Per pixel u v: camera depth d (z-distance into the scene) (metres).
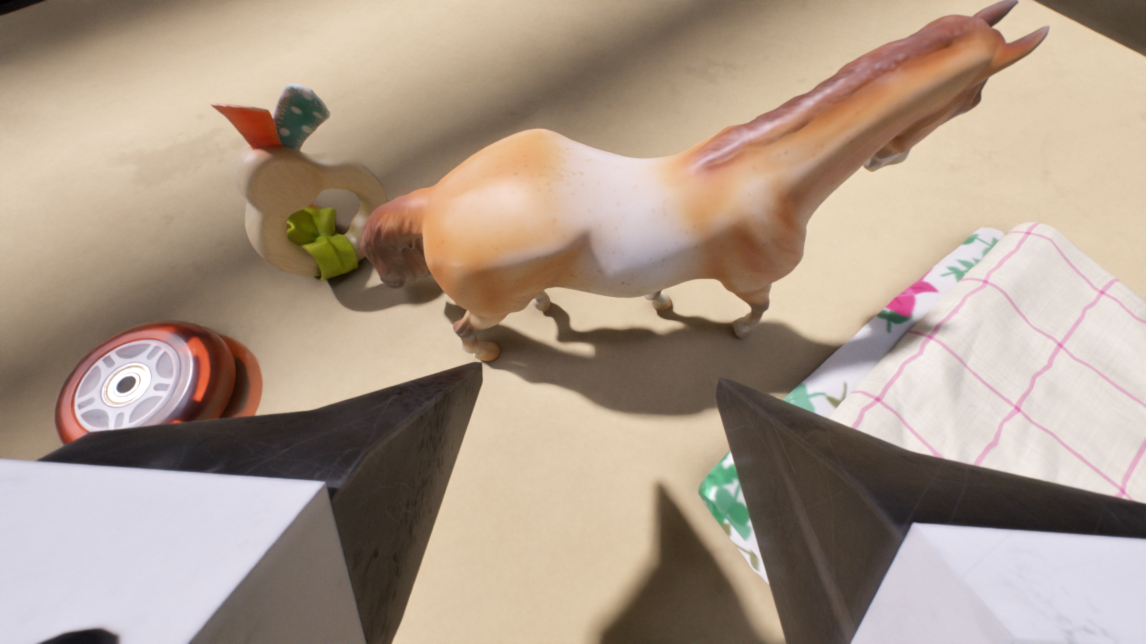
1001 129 0.297
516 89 0.306
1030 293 0.220
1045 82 0.318
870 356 0.216
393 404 0.068
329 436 0.054
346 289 0.238
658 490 0.198
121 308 0.231
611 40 0.330
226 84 0.303
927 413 0.196
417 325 0.230
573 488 0.198
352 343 0.225
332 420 0.060
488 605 0.178
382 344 0.225
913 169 0.281
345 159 0.198
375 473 0.053
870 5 0.354
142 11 0.335
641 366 0.222
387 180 0.270
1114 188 0.277
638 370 0.221
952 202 0.270
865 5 0.354
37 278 0.237
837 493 0.054
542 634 0.175
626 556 0.187
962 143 0.291
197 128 0.285
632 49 0.326
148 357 0.196
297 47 0.320
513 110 0.297
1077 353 0.211
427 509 0.072
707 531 0.191
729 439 0.093
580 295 0.239
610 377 0.220
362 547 0.051
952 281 0.233
